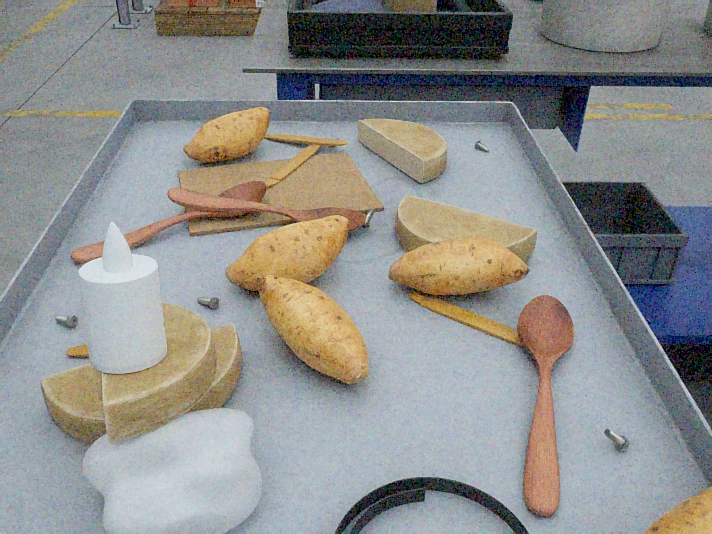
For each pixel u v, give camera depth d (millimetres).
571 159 2709
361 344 501
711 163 2702
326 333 492
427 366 527
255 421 477
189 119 915
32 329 555
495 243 584
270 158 828
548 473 437
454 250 579
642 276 1596
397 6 1171
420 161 764
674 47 1223
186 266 634
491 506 418
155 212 715
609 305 593
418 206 680
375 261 646
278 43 1199
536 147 804
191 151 789
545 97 1257
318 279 620
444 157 789
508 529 410
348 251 660
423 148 786
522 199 753
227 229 684
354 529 396
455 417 484
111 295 389
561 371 525
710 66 1137
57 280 611
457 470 445
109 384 398
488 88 1244
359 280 620
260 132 818
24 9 4442
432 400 497
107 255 396
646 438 471
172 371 412
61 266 630
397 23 1104
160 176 783
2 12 4371
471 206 738
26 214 2275
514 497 429
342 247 609
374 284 615
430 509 420
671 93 3358
